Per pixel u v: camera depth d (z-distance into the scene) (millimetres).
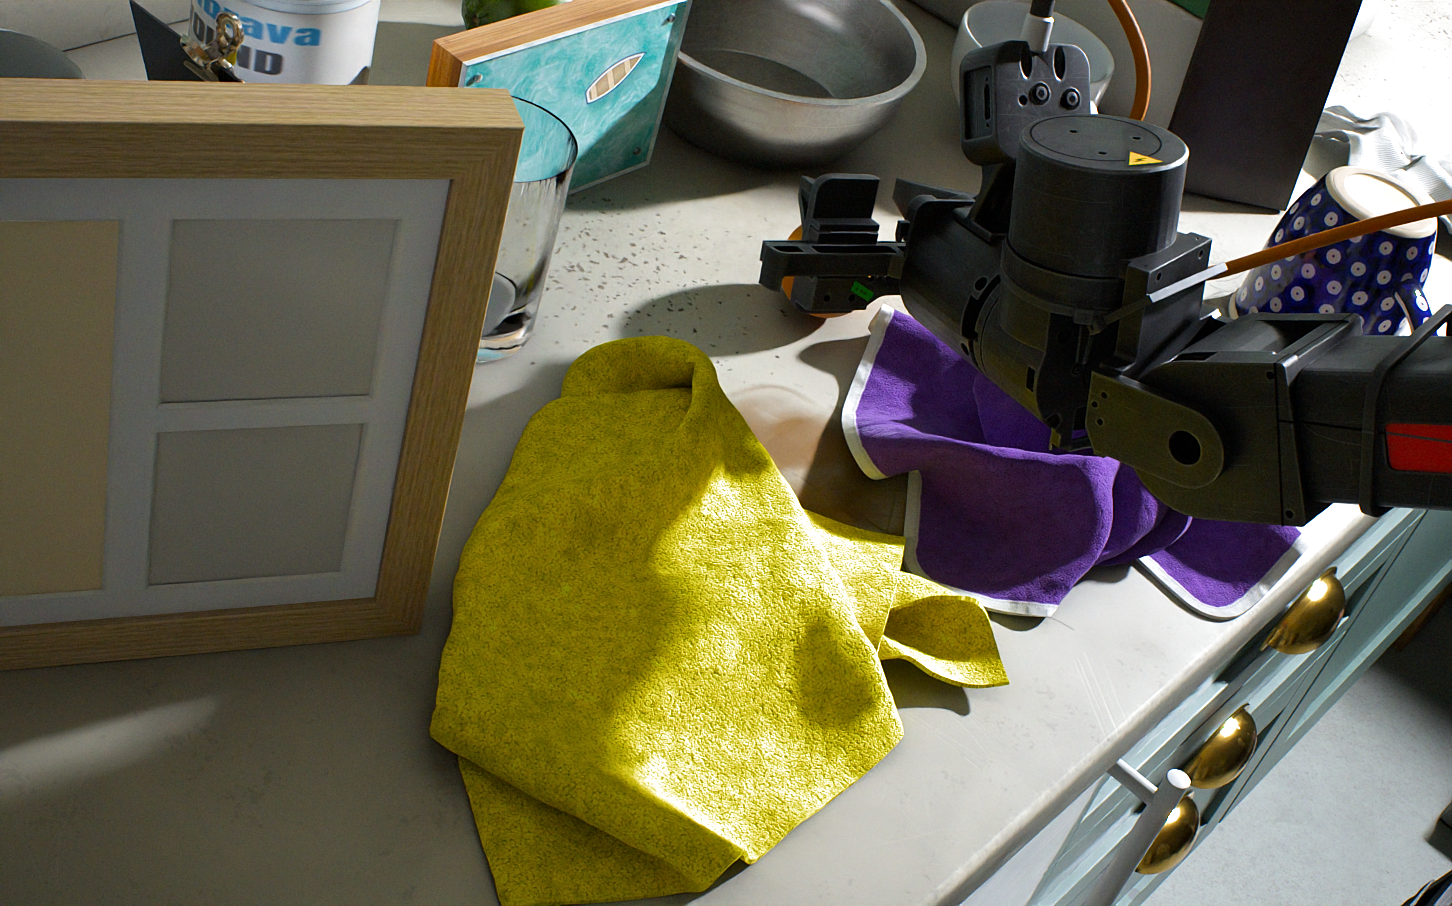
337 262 586
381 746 669
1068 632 804
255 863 620
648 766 682
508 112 573
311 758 657
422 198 579
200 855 617
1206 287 1046
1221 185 1118
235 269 575
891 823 701
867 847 689
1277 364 638
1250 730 1354
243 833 627
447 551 749
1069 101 748
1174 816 1406
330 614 688
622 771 669
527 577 719
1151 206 675
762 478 800
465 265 598
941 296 763
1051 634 801
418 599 699
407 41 1031
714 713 707
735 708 711
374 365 620
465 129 562
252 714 665
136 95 532
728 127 986
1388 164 1186
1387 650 2290
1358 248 953
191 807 630
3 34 829
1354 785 2097
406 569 685
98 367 583
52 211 537
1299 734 1863
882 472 837
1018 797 726
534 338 864
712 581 738
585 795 645
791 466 840
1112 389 681
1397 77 1329
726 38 1102
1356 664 1907
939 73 1157
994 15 1104
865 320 940
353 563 679
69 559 633
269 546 661
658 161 1002
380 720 678
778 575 744
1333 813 2056
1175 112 1096
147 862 610
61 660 657
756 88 964
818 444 856
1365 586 1534
